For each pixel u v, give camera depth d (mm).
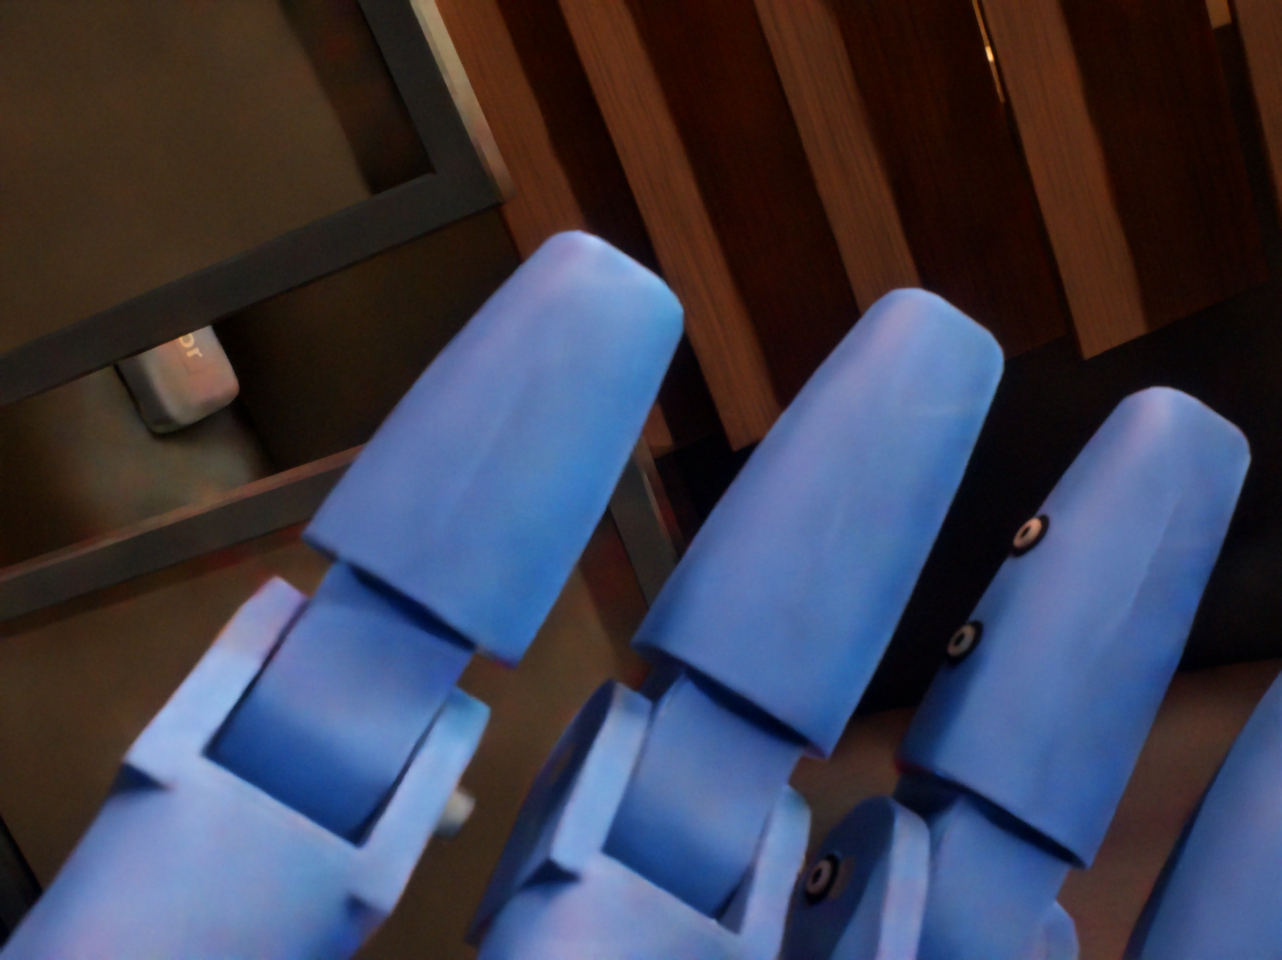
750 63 312
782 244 325
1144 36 277
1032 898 79
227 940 53
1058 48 275
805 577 74
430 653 66
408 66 230
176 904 53
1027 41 274
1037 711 79
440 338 403
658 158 315
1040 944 78
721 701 73
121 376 394
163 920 52
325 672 64
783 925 69
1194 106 283
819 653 74
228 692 61
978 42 296
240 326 429
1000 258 311
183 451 416
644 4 305
